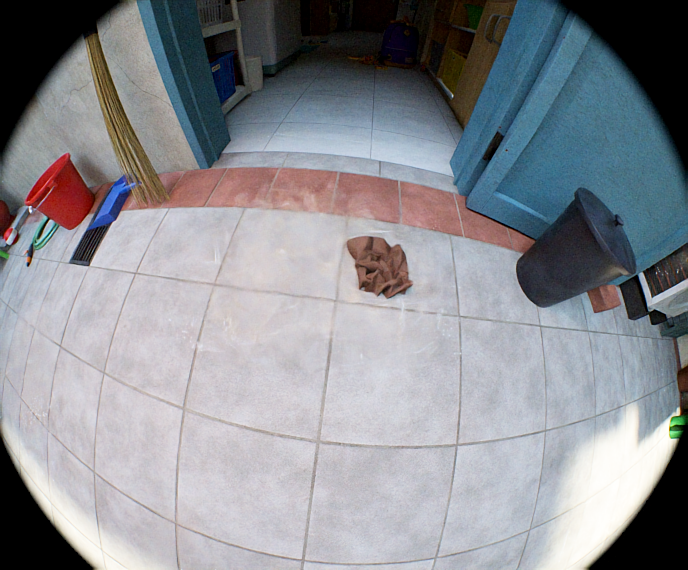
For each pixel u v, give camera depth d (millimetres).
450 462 376
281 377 436
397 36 1112
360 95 988
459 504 334
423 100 1042
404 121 875
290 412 410
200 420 384
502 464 367
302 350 460
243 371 434
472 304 522
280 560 270
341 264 545
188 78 388
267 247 552
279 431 393
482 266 569
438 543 293
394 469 372
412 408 423
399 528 315
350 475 365
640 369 448
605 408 400
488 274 560
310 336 472
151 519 261
